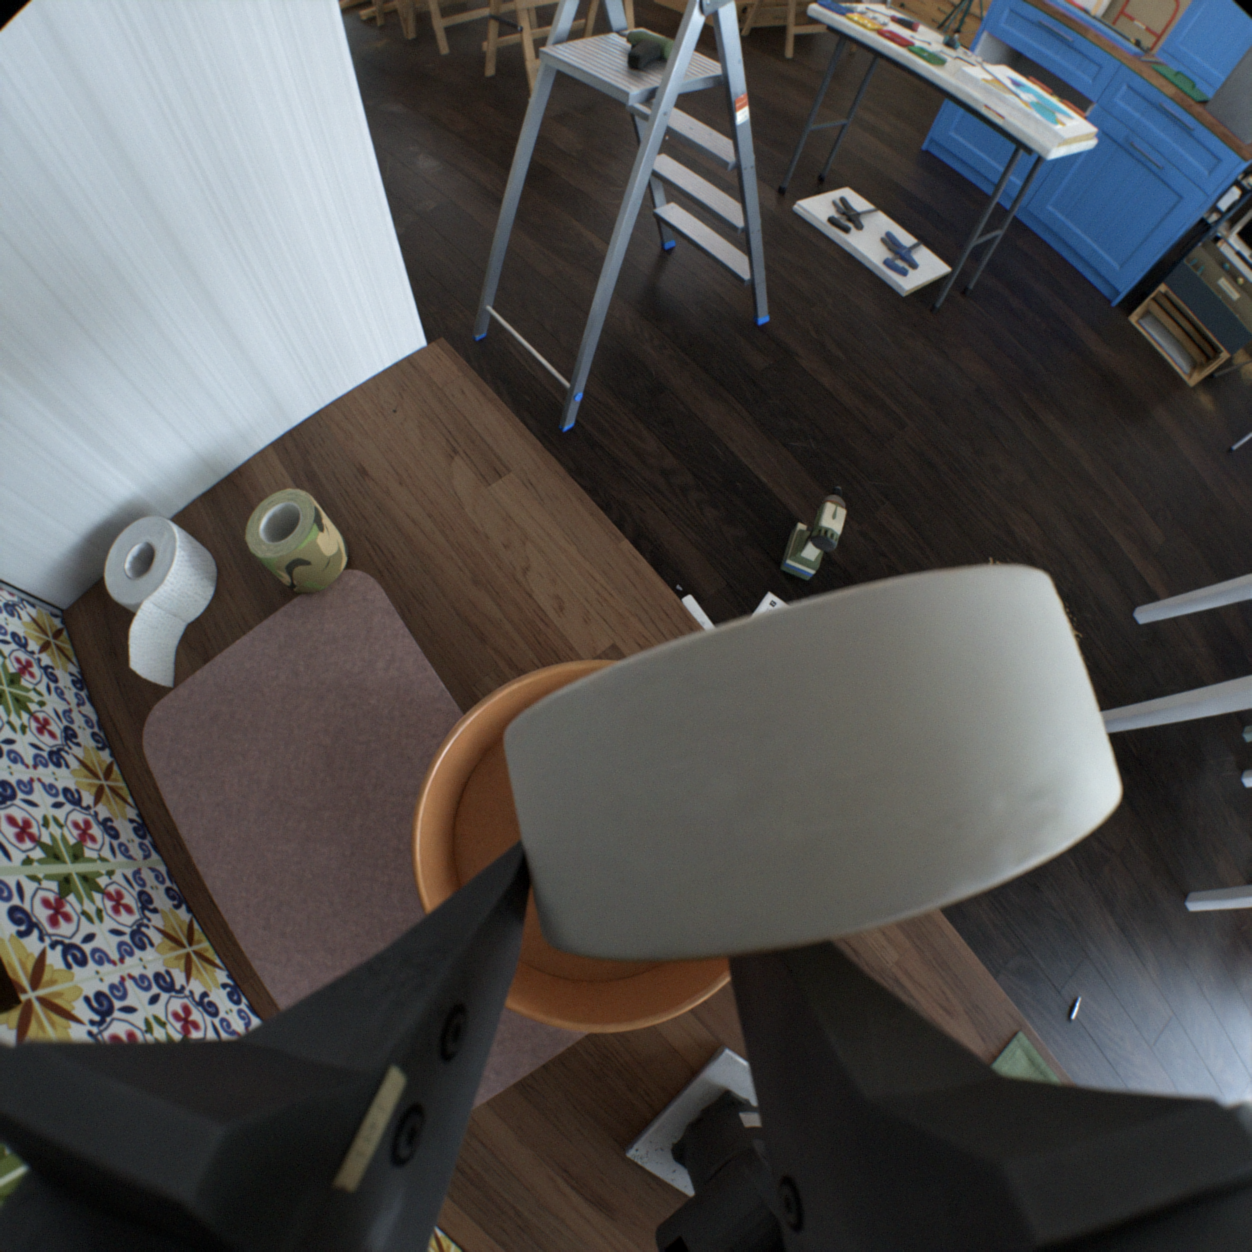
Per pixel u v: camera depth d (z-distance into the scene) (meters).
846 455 1.534
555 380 1.523
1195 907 1.210
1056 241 2.019
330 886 0.310
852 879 0.058
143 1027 0.198
